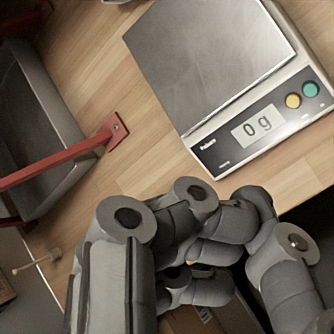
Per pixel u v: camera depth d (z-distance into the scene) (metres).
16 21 0.634
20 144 0.767
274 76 0.424
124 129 0.601
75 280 0.118
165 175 0.583
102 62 0.606
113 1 0.536
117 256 0.096
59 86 0.672
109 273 0.093
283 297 0.112
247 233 0.127
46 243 0.794
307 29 0.425
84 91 0.640
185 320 1.347
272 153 0.482
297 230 0.131
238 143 0.477
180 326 1.319
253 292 1.601
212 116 0.478
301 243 0.126
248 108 0.451
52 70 0.675
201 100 0.469
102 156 0.647
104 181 0.657
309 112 0.424
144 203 0.122
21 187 0.771
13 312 0.959
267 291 0.118
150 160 0.592
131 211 0.107
